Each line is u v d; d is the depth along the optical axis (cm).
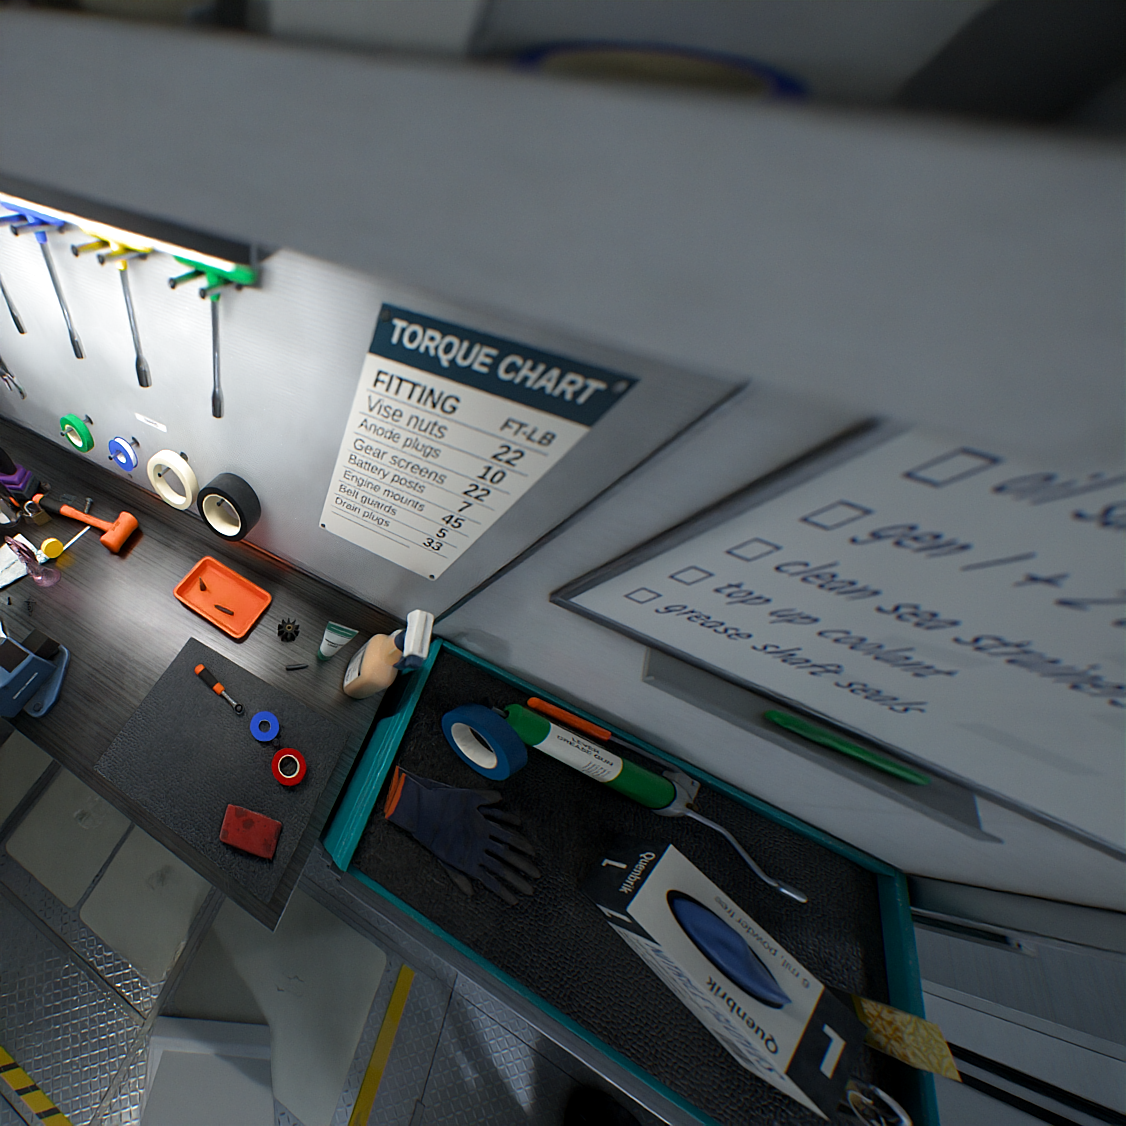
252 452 49.1
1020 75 13.1
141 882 129.1
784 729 36.1
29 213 35.4
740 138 8.1
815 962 45.4
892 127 7.3
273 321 34.9
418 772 55.0
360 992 116.4
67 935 122.9
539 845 50.9
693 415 24.1
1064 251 7.3
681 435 24.3
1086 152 6.6
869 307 8.9
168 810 60.1
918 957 100.3
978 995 90.8
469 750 54.2
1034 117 13.4
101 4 15.0
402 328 28.1
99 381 54.8
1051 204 7.0
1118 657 22.5
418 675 61.2
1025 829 35.0
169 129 13.4
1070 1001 81.7
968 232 7.6
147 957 120.2
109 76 13.1
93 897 127.3
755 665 35.7
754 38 14.8
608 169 9.3
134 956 120.4
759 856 50.3
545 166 9.7
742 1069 41.4
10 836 135.5
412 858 50.3
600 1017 43.3
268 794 61.1
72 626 75.0
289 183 12.8
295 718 66.5
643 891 43.0
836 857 50.2
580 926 47.0
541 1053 110.4
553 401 26.7
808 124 7.6
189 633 74.2
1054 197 7.0
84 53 13.0
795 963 40.1
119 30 12.1
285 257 28.6
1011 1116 77.1
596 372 24.1
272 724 64.7
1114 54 12.2
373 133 10.9
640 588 35.7
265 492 57.0
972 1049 82.5
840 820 47.2
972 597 23.8
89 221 20.8
